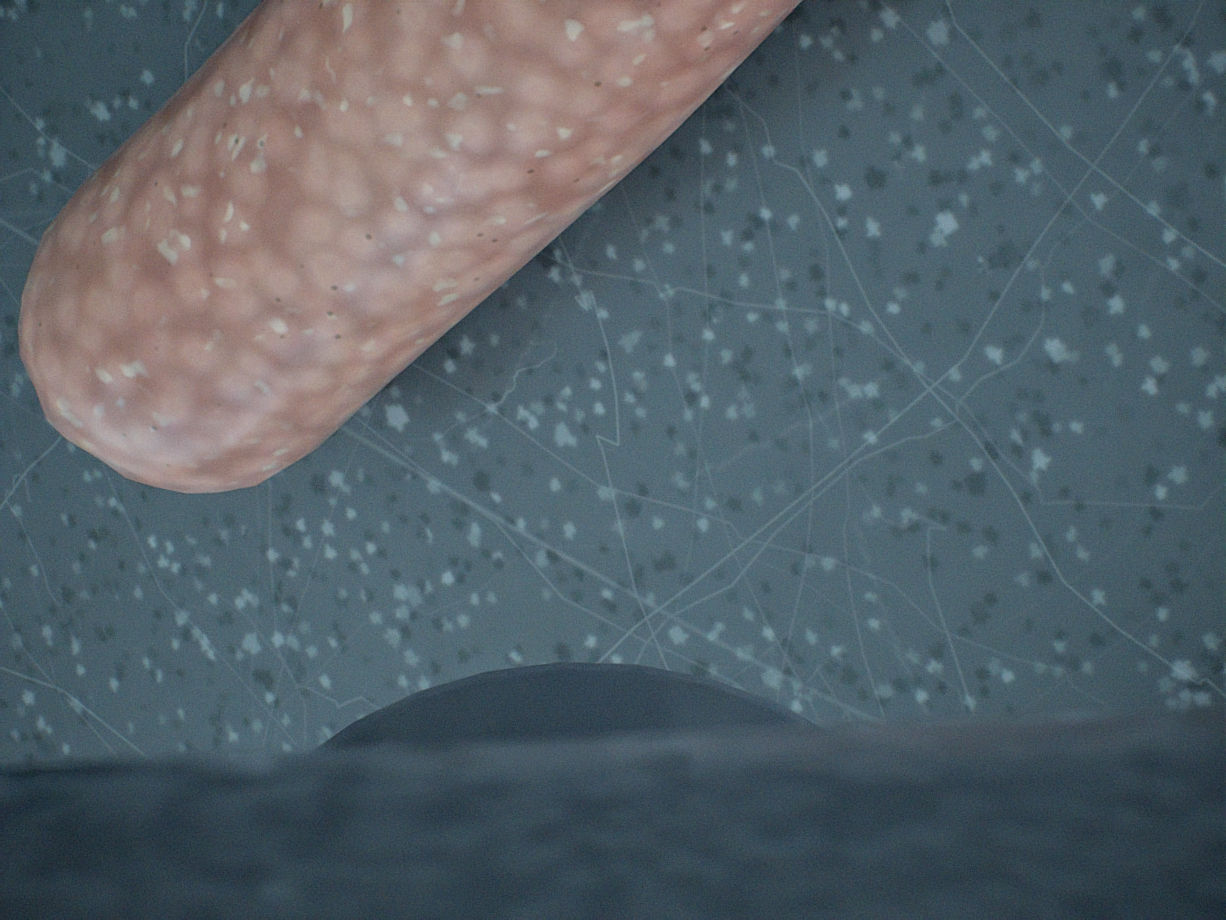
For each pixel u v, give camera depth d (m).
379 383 0.239
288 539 0.264
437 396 0.253
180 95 0.235
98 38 0.263
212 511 0.268
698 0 0.209
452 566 0.256
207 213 0.228
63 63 0.266
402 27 0.215
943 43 0.223
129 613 0.276
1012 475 0.227
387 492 0.258
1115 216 0.219
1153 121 0.216
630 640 0.248
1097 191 0.219
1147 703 0.226
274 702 0.269
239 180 0.226
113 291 0.234
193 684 0.274
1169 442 0.220
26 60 0.268
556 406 0.247
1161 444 0.221
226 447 0.239
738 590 0.242
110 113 0.264
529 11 0.210
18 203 0.272
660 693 0.090
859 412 0.233
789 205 0.232
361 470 0.259
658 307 0.240
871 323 0.231
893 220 0.228
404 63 0.216
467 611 0.256
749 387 0.237
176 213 0.230
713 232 0.236
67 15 0.264
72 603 0.279
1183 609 0.223
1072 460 0.225
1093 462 0.224
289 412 0.237
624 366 0.243
